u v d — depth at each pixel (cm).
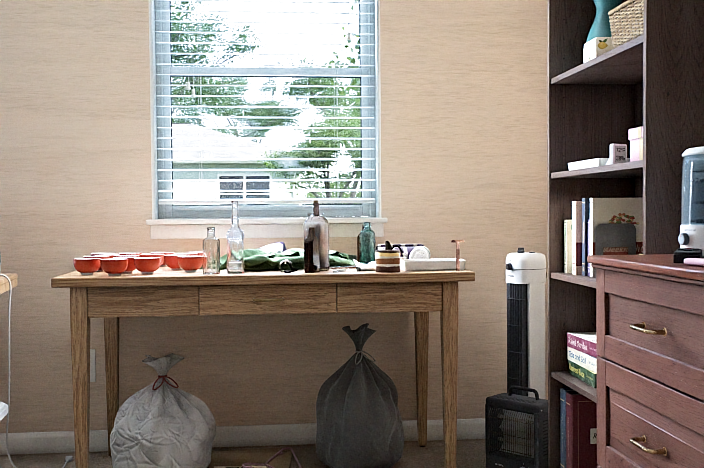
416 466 338.0
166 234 363.7
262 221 365.2
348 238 371.8
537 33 376.7
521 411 317.5
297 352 371.2
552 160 295.1
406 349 375.3
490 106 375.7
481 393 378.8
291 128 369.9
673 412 169.9
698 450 160.5
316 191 371.6
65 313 362.2
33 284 360.7
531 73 376.9
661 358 174.7
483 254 377.2
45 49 358.6
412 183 373.6
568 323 297.1
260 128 368.7
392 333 374.6
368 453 324.8
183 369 367.1
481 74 375.0
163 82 371.6
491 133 376.1
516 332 345.4
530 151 377.8
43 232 360.5
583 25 294.8
